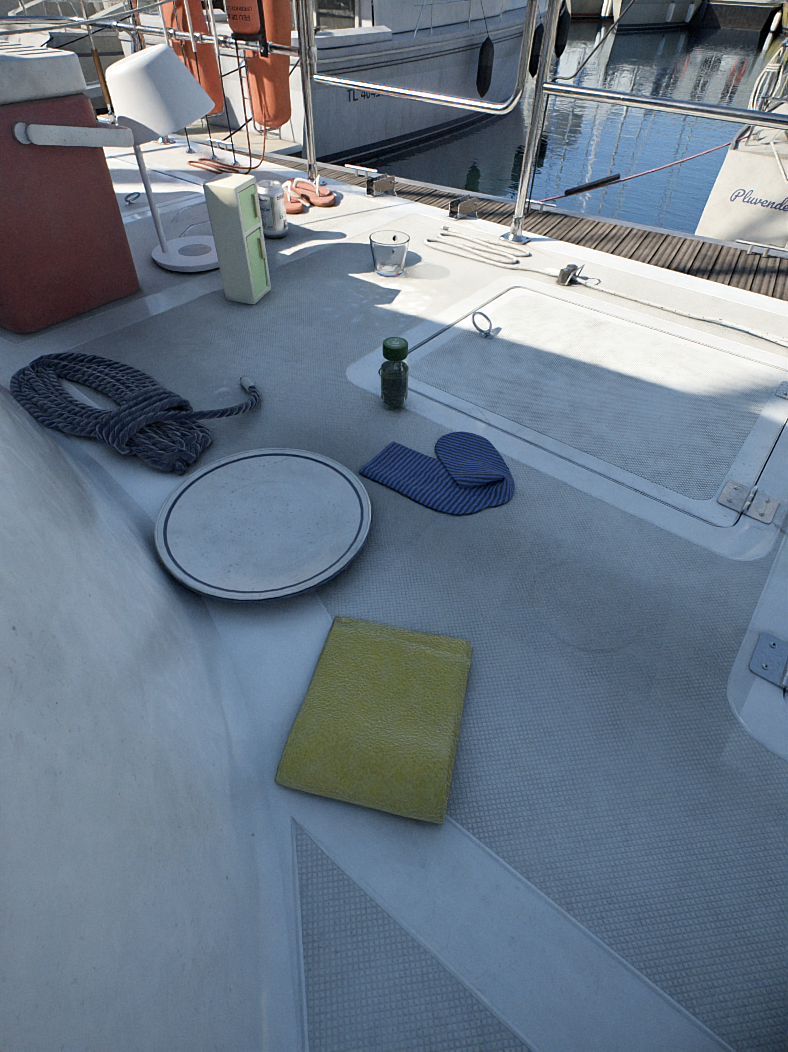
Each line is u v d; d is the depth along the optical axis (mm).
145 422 750
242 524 668
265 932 395
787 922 413
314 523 672
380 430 828
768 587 638
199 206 1526
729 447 822
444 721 499
